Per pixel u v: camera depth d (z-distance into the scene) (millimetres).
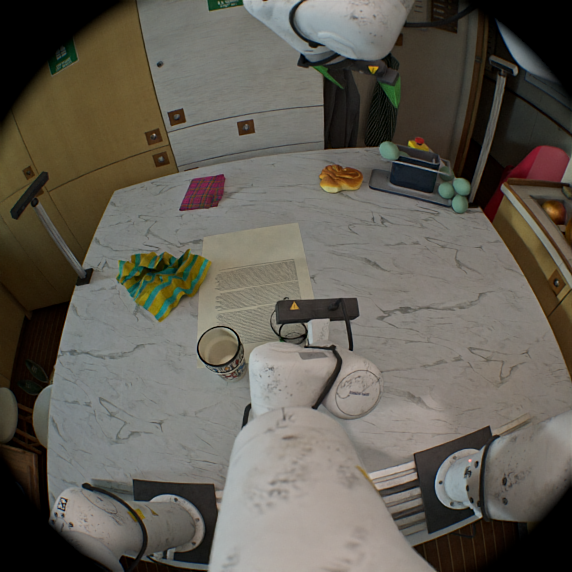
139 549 229
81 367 660
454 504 394
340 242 857
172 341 701
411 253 820
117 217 1023
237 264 831
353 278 780
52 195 1108
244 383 634
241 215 952
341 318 467
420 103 1607
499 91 576
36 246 1305
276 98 1053
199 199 995
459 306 709
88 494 216
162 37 725
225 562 70
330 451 140
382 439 543
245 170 1115
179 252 876
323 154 1156
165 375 649
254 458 138
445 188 899
